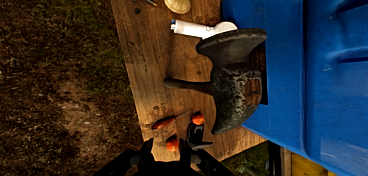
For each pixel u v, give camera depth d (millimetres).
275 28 240
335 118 184
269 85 276
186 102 367
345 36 159
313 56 192
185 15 340
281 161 642
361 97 157
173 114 353
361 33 148
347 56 167
